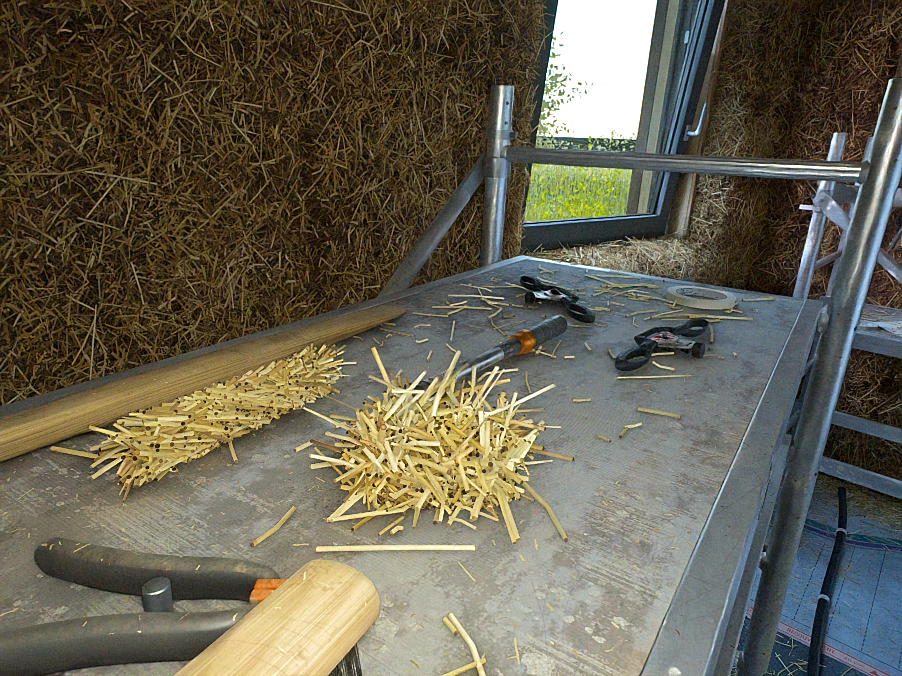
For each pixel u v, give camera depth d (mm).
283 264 1533
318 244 1594
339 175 1537
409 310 894
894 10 2581
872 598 2345
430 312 889
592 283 1118
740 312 957
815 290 2964
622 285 1092
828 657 2066
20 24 1098
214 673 215
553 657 307
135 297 1339
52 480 437
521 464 441
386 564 366
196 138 1344
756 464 499
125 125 1266
